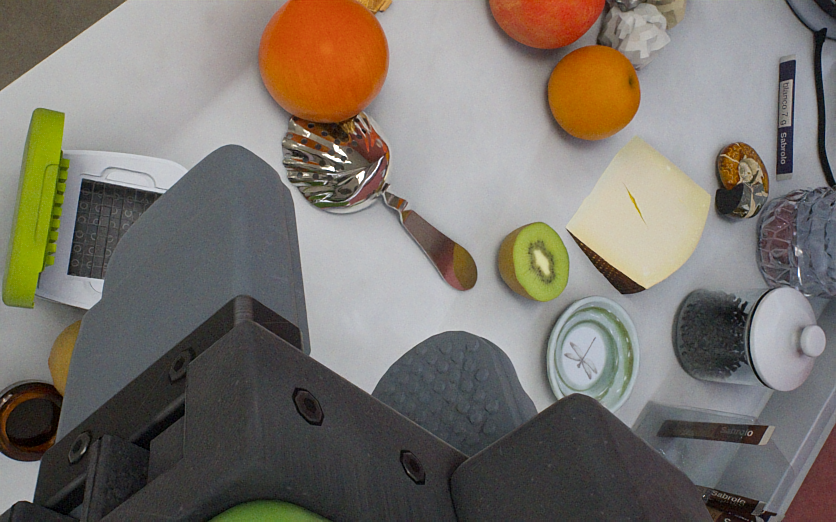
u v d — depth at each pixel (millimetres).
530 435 97
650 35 639
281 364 89
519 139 635
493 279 619
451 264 593
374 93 499
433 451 106
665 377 716
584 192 669
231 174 133
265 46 483
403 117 580
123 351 118
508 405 162
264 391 83
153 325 116
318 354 543
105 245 405
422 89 589
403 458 98
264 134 525
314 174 543
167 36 494
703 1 750
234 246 113
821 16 821
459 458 111
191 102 501
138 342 117
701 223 689
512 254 582
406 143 581
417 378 183
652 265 666
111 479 94
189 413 87
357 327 558
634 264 662
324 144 528
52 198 317
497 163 623
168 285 120
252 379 84
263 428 80
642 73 707
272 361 88
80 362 126
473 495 98
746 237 777
